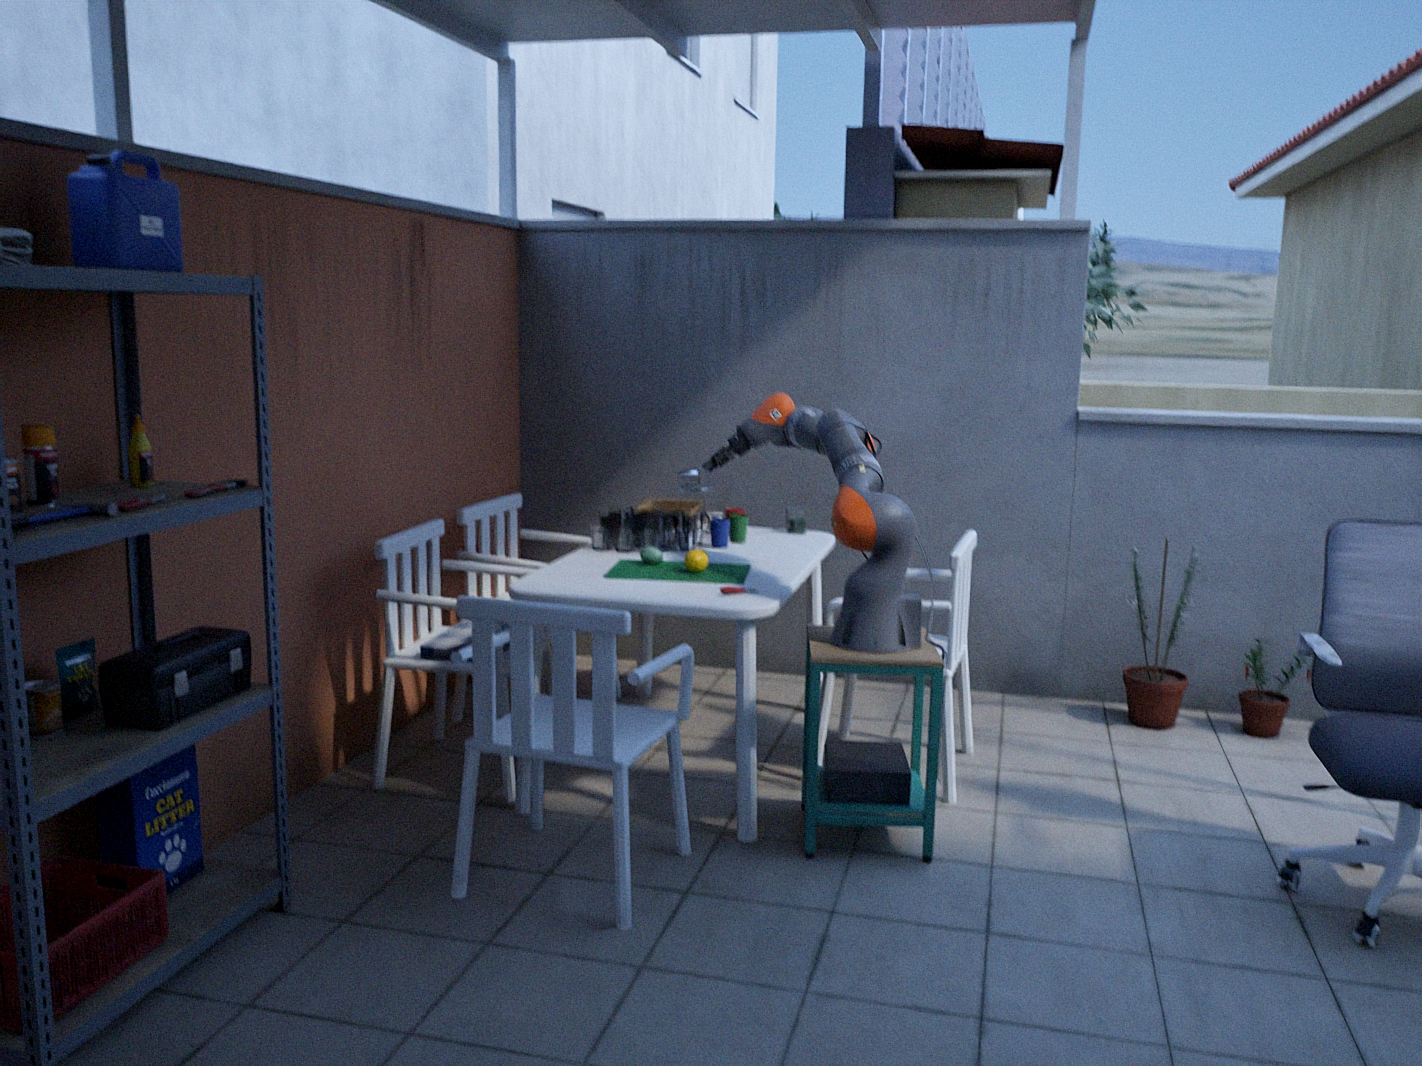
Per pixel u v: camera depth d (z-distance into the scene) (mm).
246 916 3009
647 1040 2634
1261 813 3919
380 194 4147
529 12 4768
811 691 3437
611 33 5100
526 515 5525
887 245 4939
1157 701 4660
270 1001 2755
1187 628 4901
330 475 3988
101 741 2661
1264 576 4797
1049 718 4818
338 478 4036
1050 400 4884
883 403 5048
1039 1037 2671
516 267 5325
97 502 2714
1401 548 3420
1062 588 4996
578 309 5302
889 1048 2621
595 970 2910
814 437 3932
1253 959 3017
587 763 3108
